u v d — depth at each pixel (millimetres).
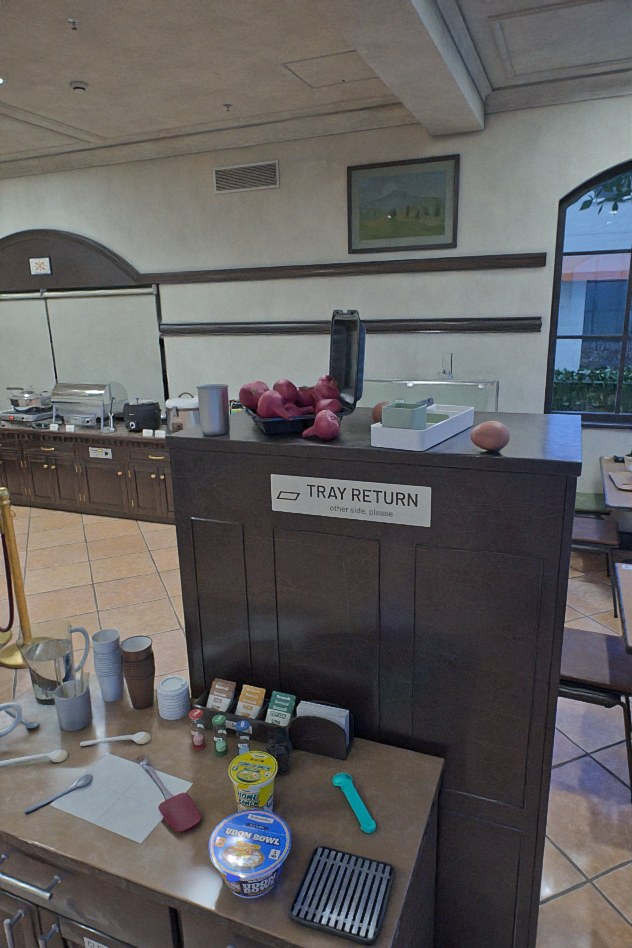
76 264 5873
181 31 3184
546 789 1340
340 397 1577
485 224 4496
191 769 1375
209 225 5299
